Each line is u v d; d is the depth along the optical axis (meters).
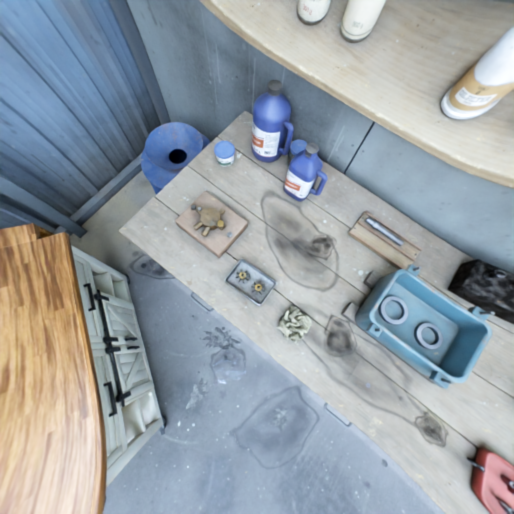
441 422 0.823
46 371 0.971
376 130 0.856
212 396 1.619
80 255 1.221
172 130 1.364
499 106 0.545
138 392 1.286
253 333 0.879
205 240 0.919
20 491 0.896
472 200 0.843
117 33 1.478
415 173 0.885
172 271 0.931
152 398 1.474
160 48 1.245
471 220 0.896
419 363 0.766
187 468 1.513
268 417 1.594
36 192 1.604
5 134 1.374
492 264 0.991
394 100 0.555
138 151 2.027
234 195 1.024
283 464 1.529
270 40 0.594
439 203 0.916
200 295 0.910
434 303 0.828
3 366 0.977
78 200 1.861
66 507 0.882
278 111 0.852
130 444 1.127
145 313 1.748
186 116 1.553
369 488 1.521
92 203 1.886
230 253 0.956
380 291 0.806
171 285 1.805
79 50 1.400
